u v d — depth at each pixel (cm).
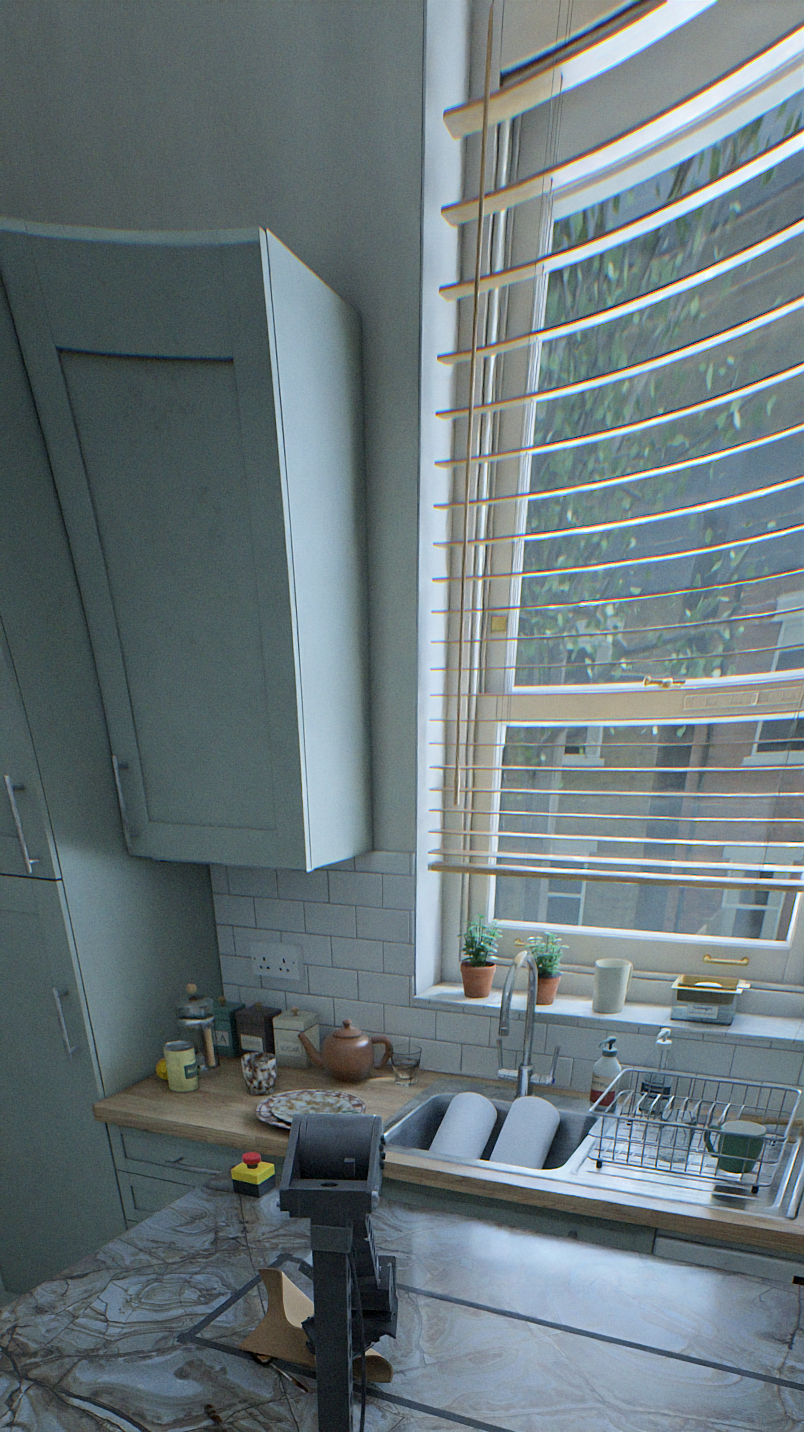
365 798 227.2
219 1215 199.8
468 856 245.4
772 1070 223.8
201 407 182.2
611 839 216.9
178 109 199.2
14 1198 273.5
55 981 225.7
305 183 193.9
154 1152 242.4
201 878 254.6
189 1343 160.3
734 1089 229.6
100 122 204.7
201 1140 227.7
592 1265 181.8
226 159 197.9
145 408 186.2
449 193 194.4
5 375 189.3
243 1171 205.2
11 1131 259.6
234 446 182.0
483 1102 233.9
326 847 216.7
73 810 211.2
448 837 243.8
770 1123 219.2
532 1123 224.3
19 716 195.3
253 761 205.5
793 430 181.2
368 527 205.5
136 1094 242.9
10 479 189.8
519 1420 142.9
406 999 252.2
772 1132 214.6
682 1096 235.4
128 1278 178.2
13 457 190.3
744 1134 187.7
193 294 176.9
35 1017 235.0
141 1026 246.6
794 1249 181.2
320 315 184.7
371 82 187.5
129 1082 247.4
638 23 177.3
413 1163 207.8
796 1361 155.4
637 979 242.6
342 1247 86.0
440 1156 210.2
